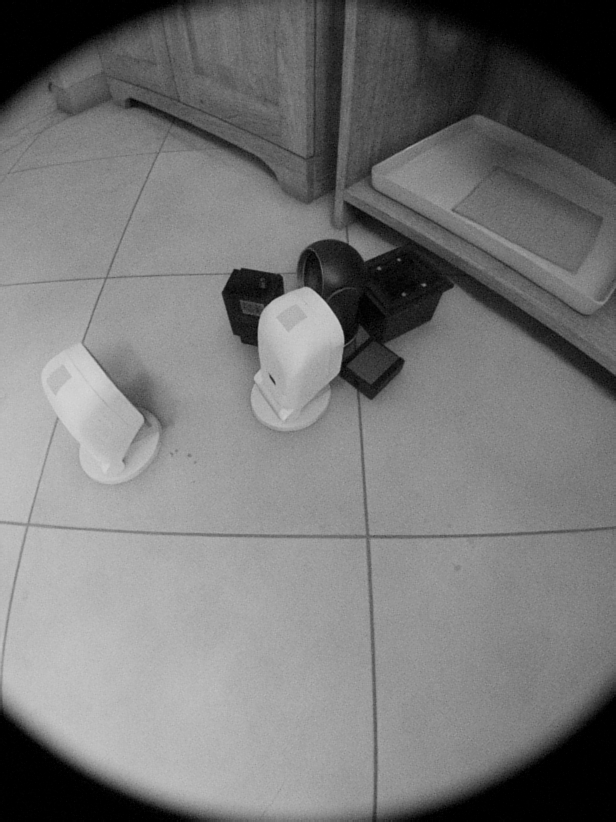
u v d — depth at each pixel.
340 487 0.432
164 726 0.324
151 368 0.511
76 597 0.379
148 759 0.308
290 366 0.363
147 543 0.406
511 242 0.501
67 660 0.349
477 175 0.579
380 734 0.320
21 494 0.431
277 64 0.491
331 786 0.299
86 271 0.604
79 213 0.682
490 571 0.386
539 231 0.509
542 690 0.329
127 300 0.569
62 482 0.438
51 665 0.346
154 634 0.364
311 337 0.346
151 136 0.813
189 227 0.646
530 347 0.518
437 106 0.576
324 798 0.293
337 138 0.602
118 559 0.398
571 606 0.365
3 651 0.350
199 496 0.429
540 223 0.518
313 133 0.562
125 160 0.766
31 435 0.467
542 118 0.578
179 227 0.647
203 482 0.437
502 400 0.480
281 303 0.362
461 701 0.330
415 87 0.506
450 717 0.324
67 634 0.361
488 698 0.330
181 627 0.367
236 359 0.515
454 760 0.304
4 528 0.412
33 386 0.502
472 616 0.366
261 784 0.300
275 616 0.372
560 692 0.326
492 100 0.620
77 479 0.440
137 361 0.516
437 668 0.345
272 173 0.719
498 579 0.382
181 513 0.421
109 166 0.758
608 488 0.422
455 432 0.460
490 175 0.574
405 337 0.528
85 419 0.331
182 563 0.396
